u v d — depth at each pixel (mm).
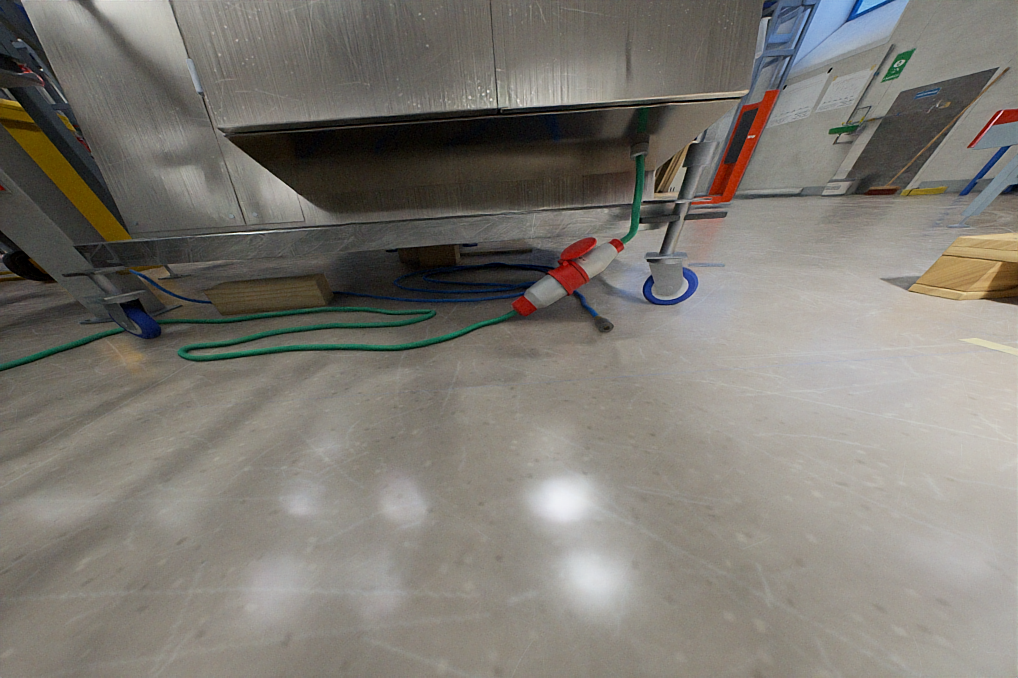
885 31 4042
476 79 488
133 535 292
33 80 670
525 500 299
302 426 426
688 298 809
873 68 4105
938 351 496
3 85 677
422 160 641
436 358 588
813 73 4764
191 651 211
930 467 304
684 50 485
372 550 265
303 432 414
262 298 920
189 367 622
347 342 687
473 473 333
